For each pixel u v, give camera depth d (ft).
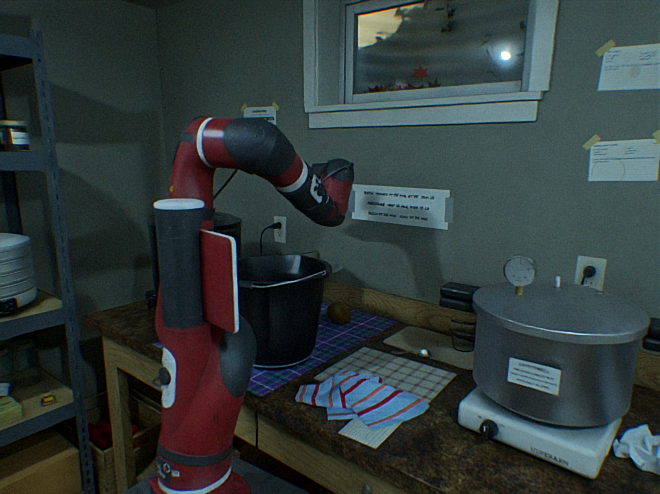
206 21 6.815
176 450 2.691
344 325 5.248
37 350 6.717
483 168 4.614
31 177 6.472
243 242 7.095
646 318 2.901
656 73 3.648
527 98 4.176
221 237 2.434
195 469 2.701
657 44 3.617
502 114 4.378
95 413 7.494
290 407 3.568
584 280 3.926
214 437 2.706
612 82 3.834
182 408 2.669
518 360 2.888
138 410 7.418
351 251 5.817
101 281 7.439
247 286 3.750
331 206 3.867
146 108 7.637
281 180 3.217
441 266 5.072
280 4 5.896
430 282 5.188
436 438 3.202
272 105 6.261
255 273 4.736
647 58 3.668
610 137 3.908
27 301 5.485
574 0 3.915
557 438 2.850
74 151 6.862
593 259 4.118
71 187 6.896
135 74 7.420
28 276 5.492
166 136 7.910
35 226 6.593
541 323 2.774
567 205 4.194
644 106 3.732
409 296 5.390
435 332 5.053
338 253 5.954
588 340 2.668
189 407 2.678
